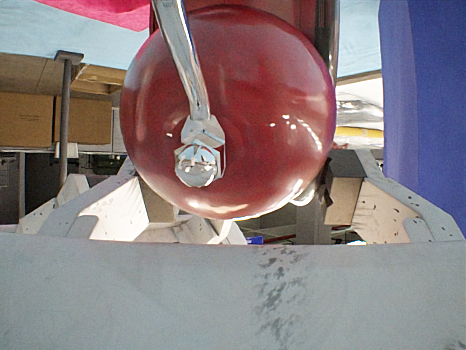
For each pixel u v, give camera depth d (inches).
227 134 2.00
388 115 17.34
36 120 180.41
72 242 2.13
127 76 2.37
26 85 159.22
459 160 9.73
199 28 2.05
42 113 182.54
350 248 2.04
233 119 1.98
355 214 3.49
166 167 2.21
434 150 9.93
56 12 18.60
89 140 201.35
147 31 22.85
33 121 179.28
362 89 39.36
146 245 2.12
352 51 26.08
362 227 3.43
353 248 2.04
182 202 2.43
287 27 2.22
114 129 233.81
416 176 10.16
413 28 9.94
